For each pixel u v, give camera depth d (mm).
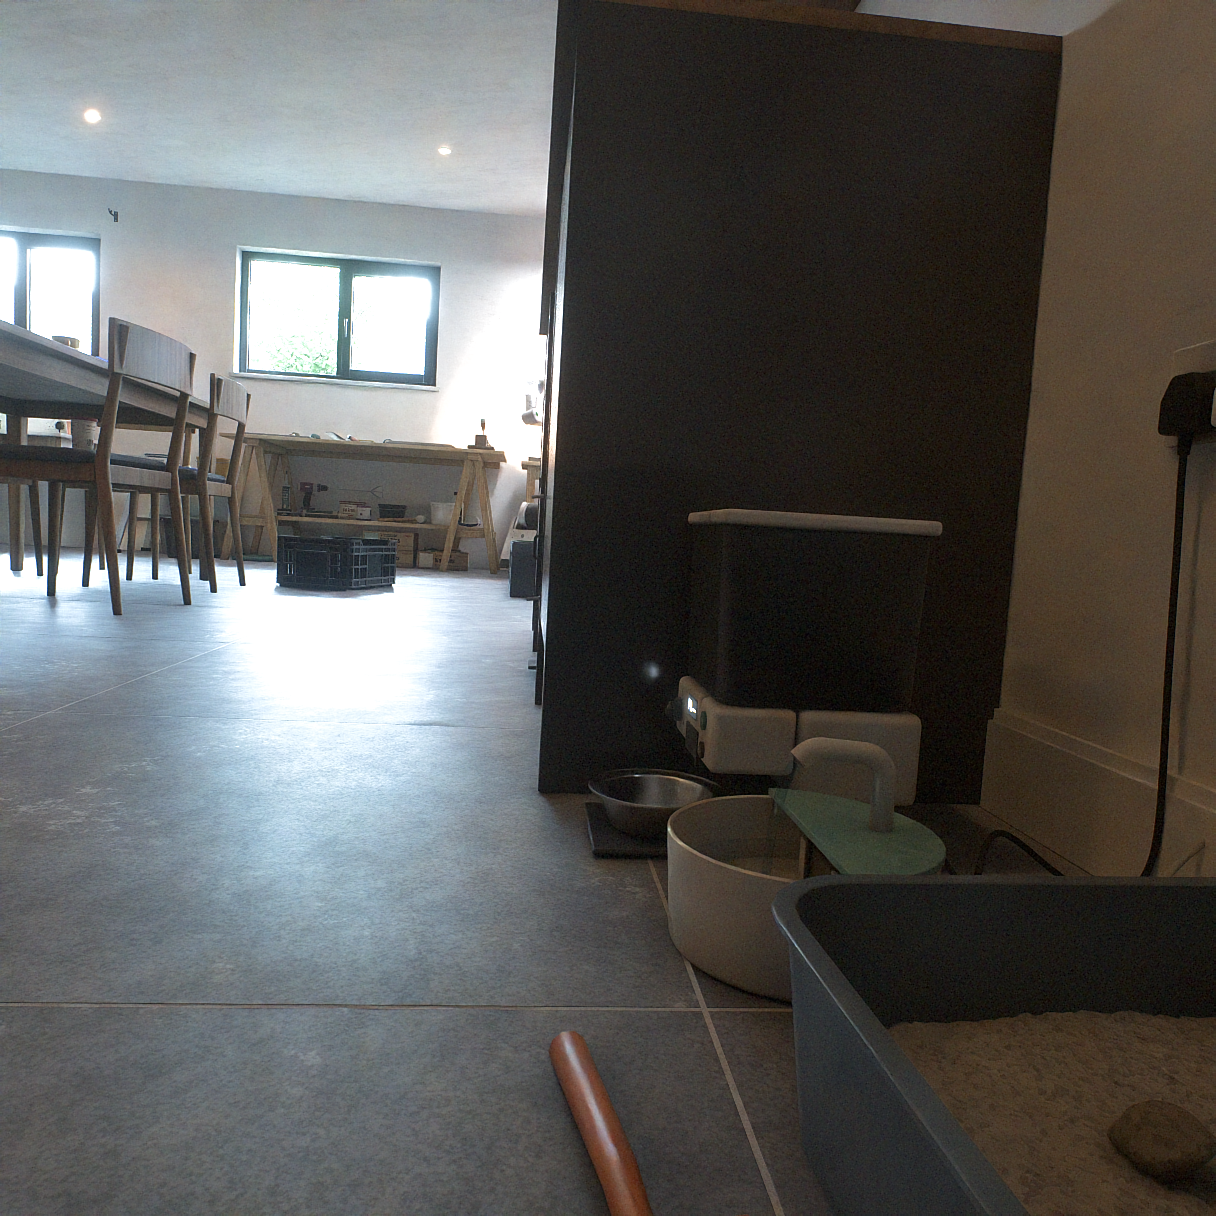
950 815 1041
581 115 975
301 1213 390
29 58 4540
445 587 4376
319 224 6287
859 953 490
